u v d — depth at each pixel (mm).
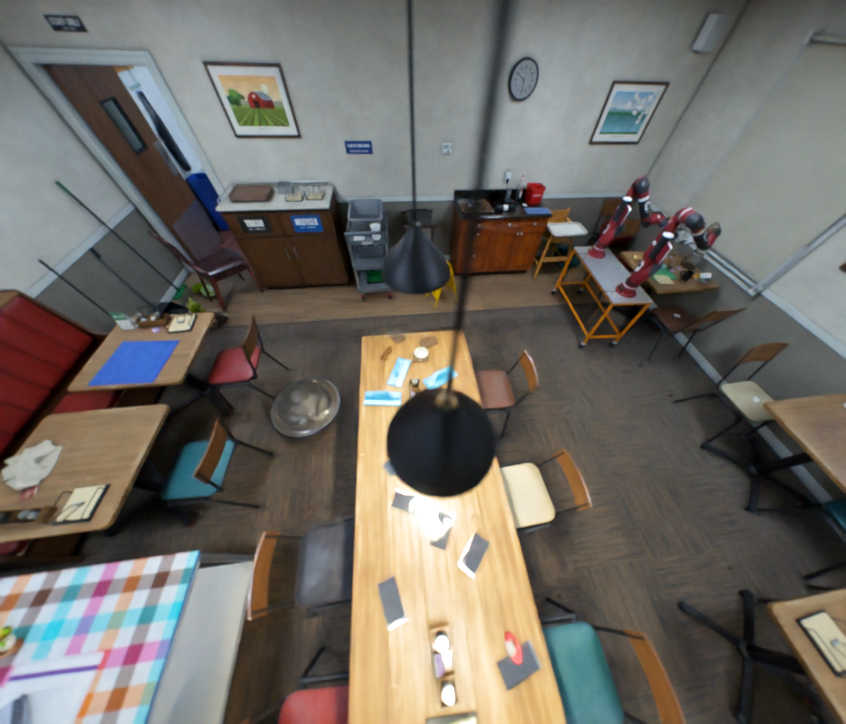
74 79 2503
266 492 2229
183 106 2576
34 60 2246
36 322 2114
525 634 1112
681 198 3233
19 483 1500
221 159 2929
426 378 1829
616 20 2491
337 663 1674
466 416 594
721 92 2763
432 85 2679
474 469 610
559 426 2667
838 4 2020
